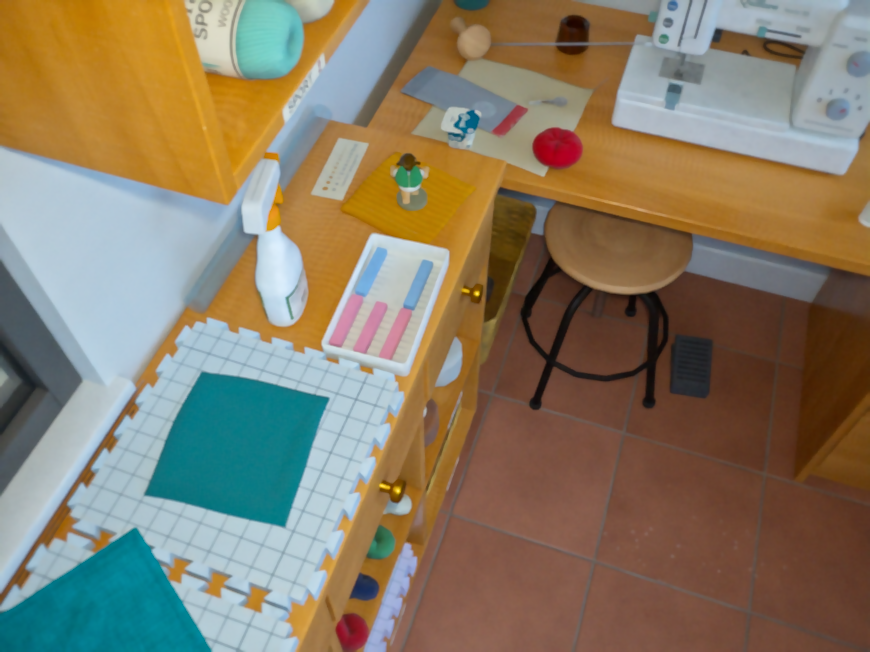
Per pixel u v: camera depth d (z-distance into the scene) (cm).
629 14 166.7
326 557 87.4
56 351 89.5
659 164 139.9
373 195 119.7
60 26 52.5
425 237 114.4
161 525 87.5
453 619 166.9
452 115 139.8
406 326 104.8
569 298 217.0
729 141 138.7
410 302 106.1
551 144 136.5
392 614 158.1
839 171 136.1
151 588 83.3
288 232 115.7
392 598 156.6
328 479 90.7
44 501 86.9
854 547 176.0
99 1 49.6
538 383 191.0
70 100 58.2
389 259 112.3
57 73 56.3
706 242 213.7
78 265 84.3
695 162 140.2
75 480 92.8
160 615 81.7
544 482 185.2
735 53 158.7
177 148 58.4
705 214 132.8
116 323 93.8
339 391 97.6
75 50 53.8
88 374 94.3
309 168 123.6
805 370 201.2
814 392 188.3
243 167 62.6
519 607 168.4
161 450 92.4
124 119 57.9
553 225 168.0
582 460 188.5
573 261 162.2
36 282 79.5
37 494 87.4
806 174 138.4
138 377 101.7
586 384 200.9
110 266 89.7
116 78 54.7
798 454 187.2
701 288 219.0
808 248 128.4
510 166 139.7
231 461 91.8
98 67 54.4
